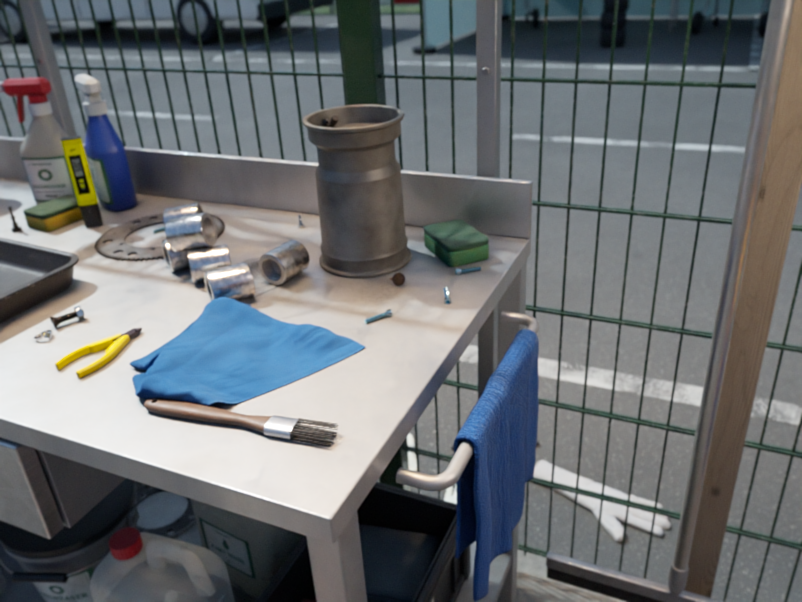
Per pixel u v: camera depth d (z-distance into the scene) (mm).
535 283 1254
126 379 794
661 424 1281
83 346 845
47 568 1177
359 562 663
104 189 1272
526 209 1058
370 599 1171
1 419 742
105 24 12600
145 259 1084
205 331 832
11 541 1171
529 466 1020
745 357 1085
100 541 1186
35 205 1252
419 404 743
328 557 633
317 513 595
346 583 643
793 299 1083
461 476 789
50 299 987
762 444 1217
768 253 1003
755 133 859
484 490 775
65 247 1155
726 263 946
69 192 1309
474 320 879
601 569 1283
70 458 719
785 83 901
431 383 767
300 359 809
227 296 924
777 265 1005
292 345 828
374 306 915
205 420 709
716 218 1080
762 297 1034
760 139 859
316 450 667
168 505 1519
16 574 1164
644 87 1036
